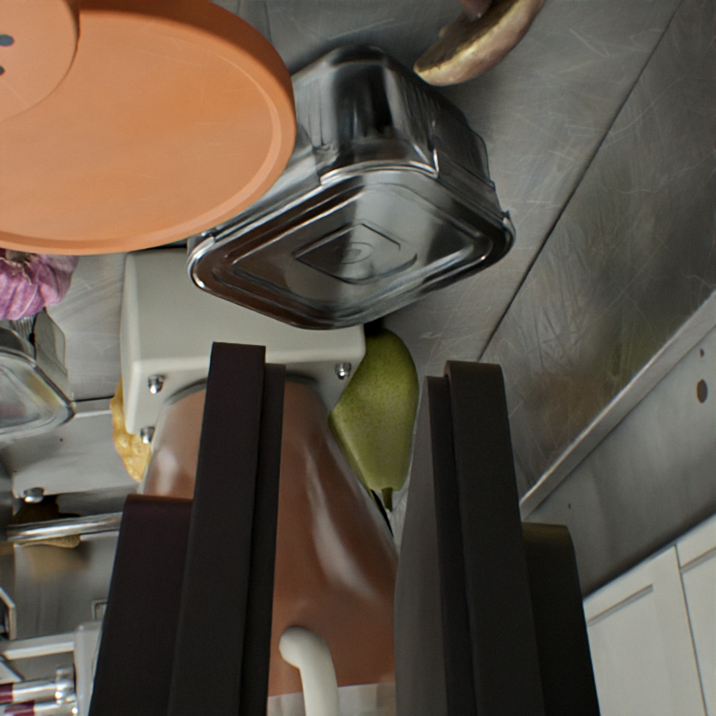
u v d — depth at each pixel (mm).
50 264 501
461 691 86
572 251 619
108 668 92
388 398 704
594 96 531
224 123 331
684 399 536
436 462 101
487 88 511
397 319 736
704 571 425
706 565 423
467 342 793
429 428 104
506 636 88
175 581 98
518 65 499
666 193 499
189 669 83
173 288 590
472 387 105
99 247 382
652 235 516
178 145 337
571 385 635
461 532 95
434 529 97
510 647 87
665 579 457
